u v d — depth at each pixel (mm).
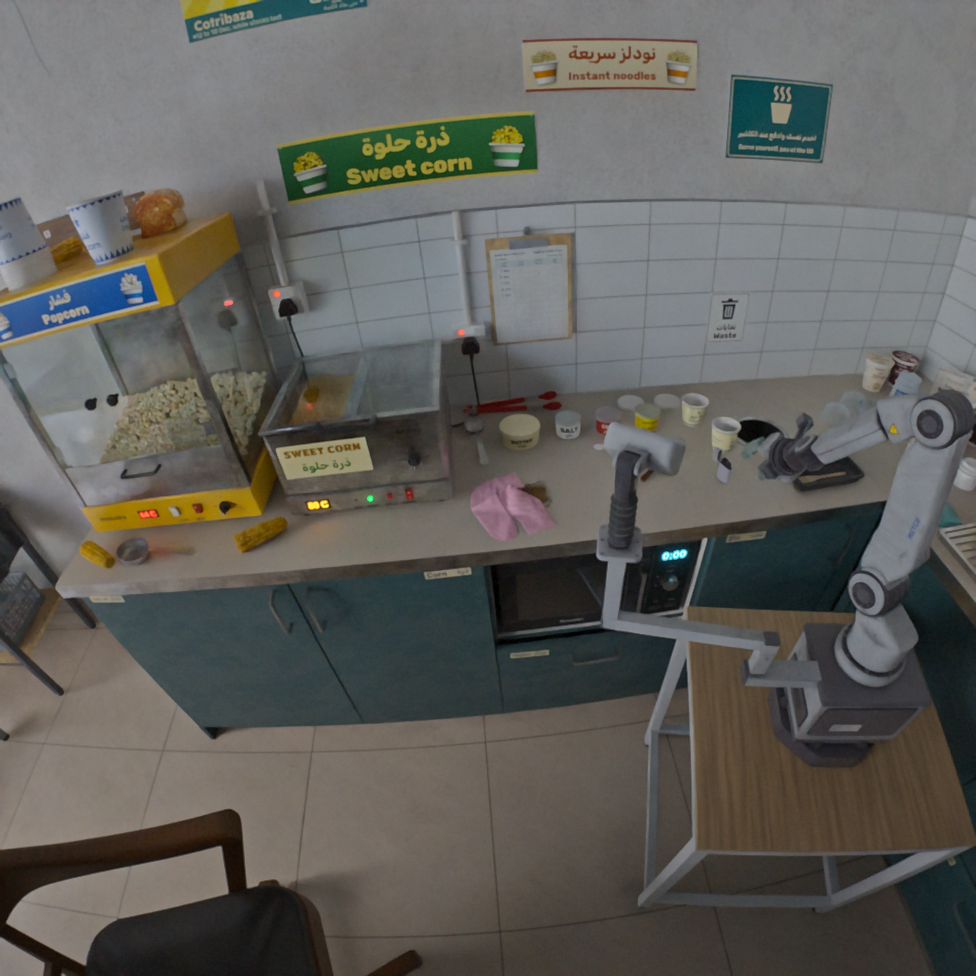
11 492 1662
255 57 961
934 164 1152
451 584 1225
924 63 982
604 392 1588
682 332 1482
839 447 711
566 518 1177
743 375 1584
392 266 1314
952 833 686
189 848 760
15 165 1009
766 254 1334
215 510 1224
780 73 1031
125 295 873
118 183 1091
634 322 1457
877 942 1029
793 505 1140
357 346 1449
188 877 1330
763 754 874
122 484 1156
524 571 1257
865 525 1218
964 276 1307
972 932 793
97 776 1583
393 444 1126
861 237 1296
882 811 747
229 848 823
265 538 1174
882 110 1071
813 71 1022
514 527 1162
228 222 1127
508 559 1138
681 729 1508
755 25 961
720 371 1571
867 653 720
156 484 1164
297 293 1296
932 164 1153
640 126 1124
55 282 836
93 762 1626
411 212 1234
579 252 1321
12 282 869
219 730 1743
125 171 1076
